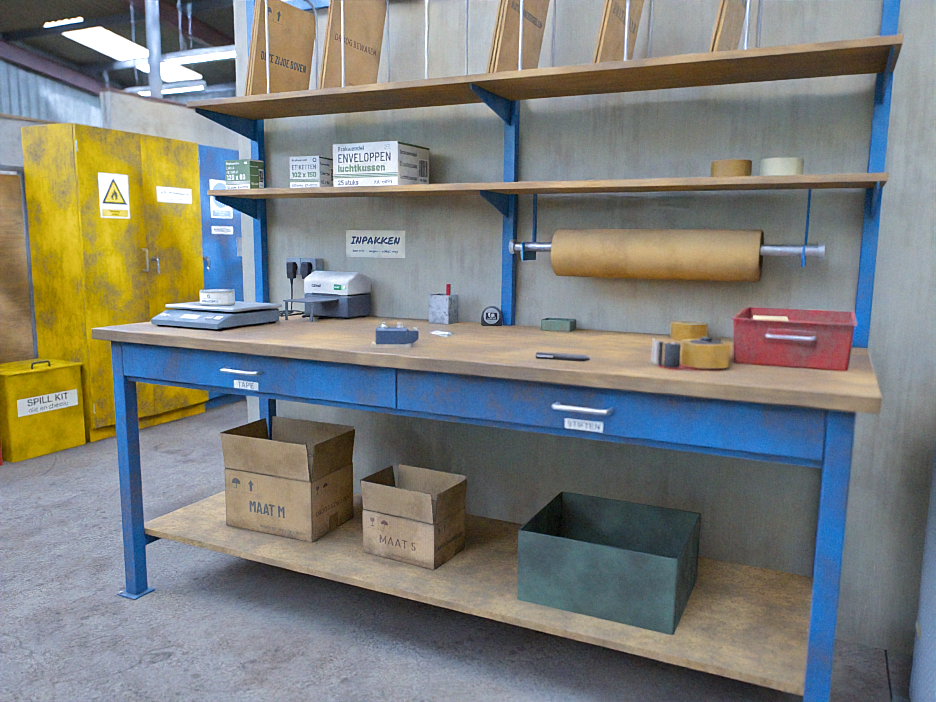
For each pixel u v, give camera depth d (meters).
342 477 2.563
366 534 2.338
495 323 2.565
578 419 1.755
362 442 2.976
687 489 2.439
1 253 4.294
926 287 2.076
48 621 2.355
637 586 1.900
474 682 2.055
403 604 2.490
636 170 2.374
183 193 4.841
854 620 2.272
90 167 4.230
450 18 2.577
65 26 14.165
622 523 2.270
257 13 2.501
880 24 2.041
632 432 1.703
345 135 2.821
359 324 2.575
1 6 13.605
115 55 15.734
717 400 1.612
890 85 2.013
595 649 2.228
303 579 2.665
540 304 2.574
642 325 2.431
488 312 2.557
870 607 2.248
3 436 4.000
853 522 2.237
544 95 2.381
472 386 1.864
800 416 1.544
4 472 3.833
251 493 2.500
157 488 3.614
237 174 2.779
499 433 2.708
